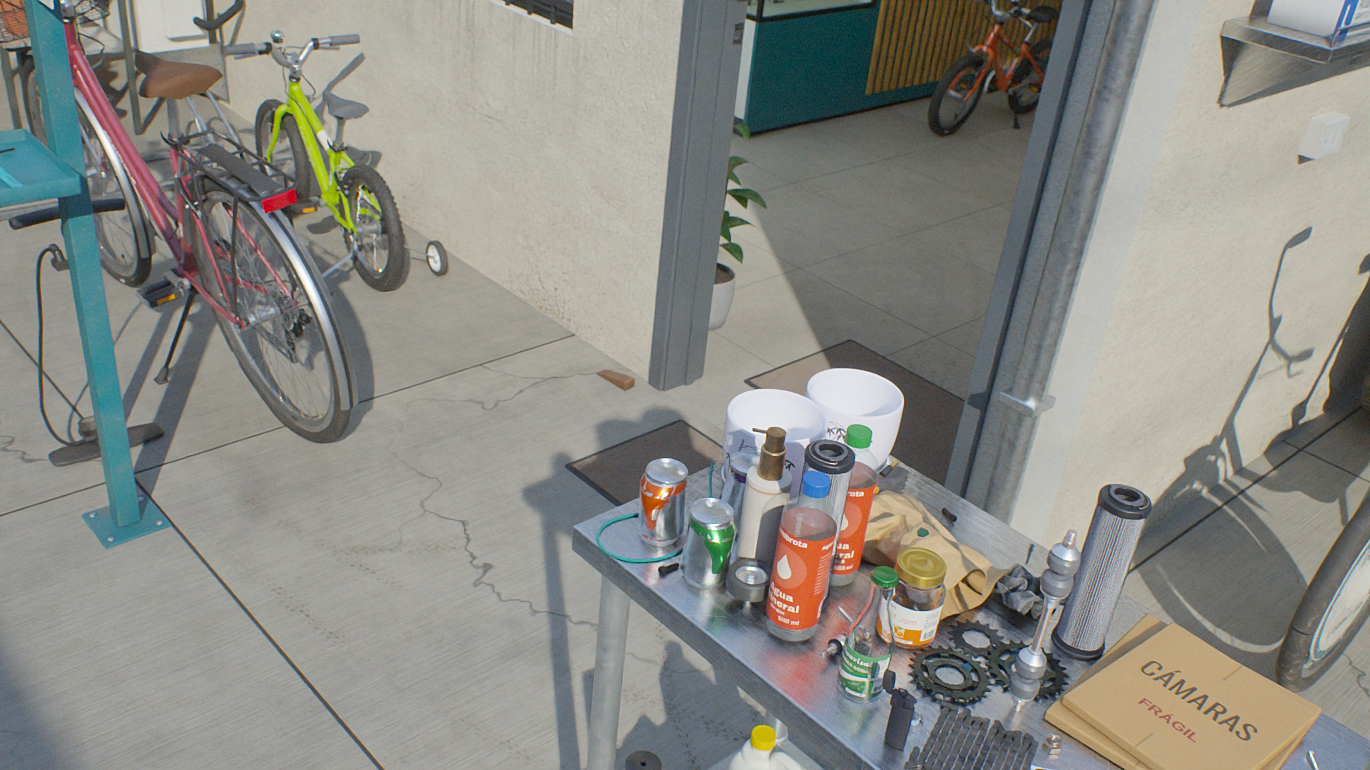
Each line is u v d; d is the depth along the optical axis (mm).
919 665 1450
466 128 4017
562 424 3425
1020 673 1373
